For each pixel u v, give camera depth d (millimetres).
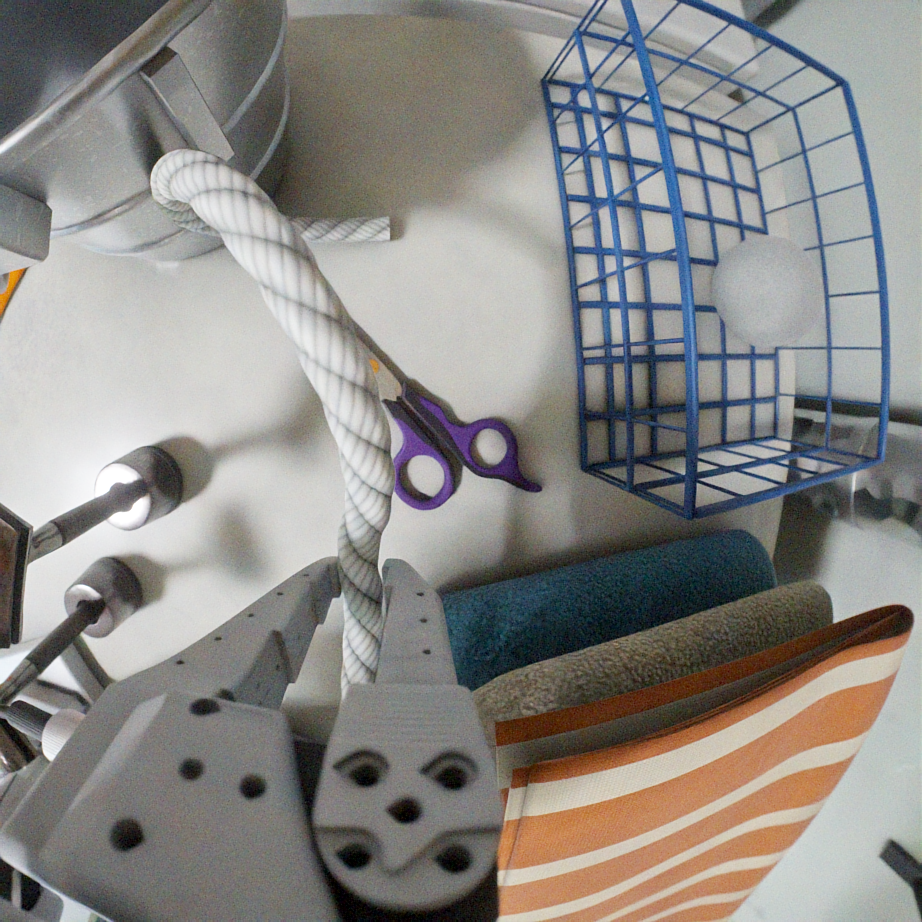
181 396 179
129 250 125
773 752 116
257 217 58
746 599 173
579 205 198
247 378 185
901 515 177
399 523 212
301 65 156
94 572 168
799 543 334
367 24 156
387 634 81
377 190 179
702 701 120
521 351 207
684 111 193
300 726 225
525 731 108
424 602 92
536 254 199
